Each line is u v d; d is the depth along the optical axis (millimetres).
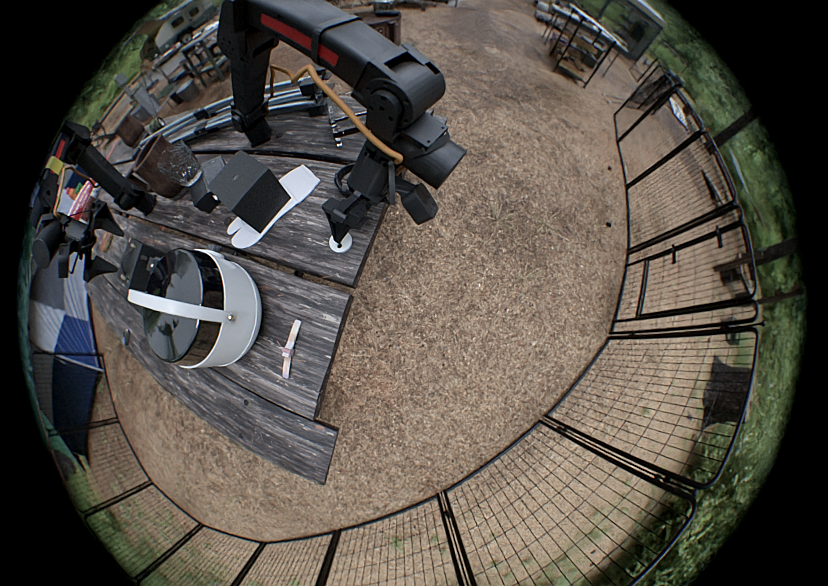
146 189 314
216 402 630
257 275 386
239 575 494
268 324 376
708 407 1082
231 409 632
